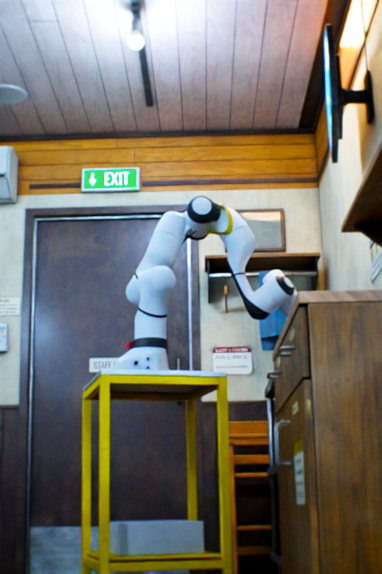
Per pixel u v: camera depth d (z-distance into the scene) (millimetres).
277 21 3901
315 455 1915
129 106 4714
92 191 4940
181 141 5037
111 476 4609
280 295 3026
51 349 4795
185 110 4775
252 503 4497
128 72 4342
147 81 4398
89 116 4824
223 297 4789
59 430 4678
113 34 3986
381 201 2614
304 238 4868
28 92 4533
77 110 4748
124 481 4600
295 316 2100
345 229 2875
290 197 4933
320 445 1919
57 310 4853
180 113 4810
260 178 4956
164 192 4957
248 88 4533
